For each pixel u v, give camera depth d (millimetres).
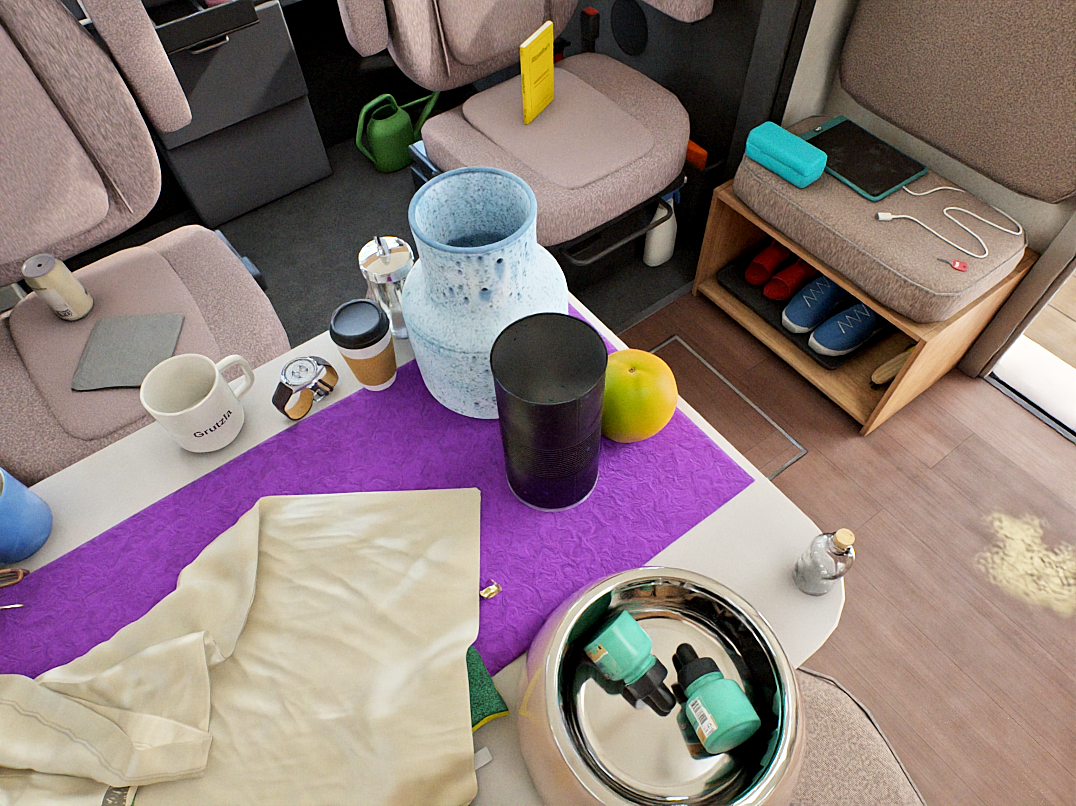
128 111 1207
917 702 1305
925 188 1426
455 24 1475
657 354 1785
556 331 644
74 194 1252
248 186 2093
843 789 838
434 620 674
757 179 1481
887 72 1456
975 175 1484
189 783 604
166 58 1204
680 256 1977
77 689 628
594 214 1464
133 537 739
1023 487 1539
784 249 1873
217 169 2002
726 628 617
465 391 755
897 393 1507
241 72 1833
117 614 693
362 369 784
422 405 818
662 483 749
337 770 605
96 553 730
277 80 1902
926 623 1384
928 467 1575
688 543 712
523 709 594
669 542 711
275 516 743
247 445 799
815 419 1658
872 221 1378
